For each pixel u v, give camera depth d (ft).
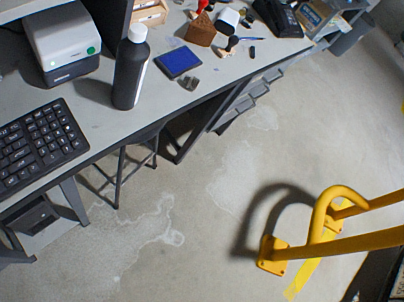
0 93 1.445
